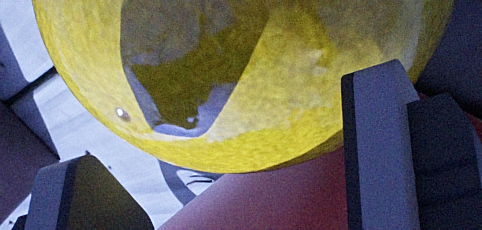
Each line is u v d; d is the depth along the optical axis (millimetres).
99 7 138
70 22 143
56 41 148
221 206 207
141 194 396
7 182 415
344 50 138
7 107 420
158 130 147
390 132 113
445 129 115
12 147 418
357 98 118
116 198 141
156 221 408
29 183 419
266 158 151
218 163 152
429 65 219
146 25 136
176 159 154
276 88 138
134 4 135
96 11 139
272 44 135
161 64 137
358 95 118
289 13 133
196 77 137
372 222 106
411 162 113
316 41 136
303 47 136
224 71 136
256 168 155
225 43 134
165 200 383
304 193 202
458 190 109
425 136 115
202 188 351
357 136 114
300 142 149
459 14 201
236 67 136
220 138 145
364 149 113
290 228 195
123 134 154
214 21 133
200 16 133
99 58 142
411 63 149
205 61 136
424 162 113
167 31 135
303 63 137
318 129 147
